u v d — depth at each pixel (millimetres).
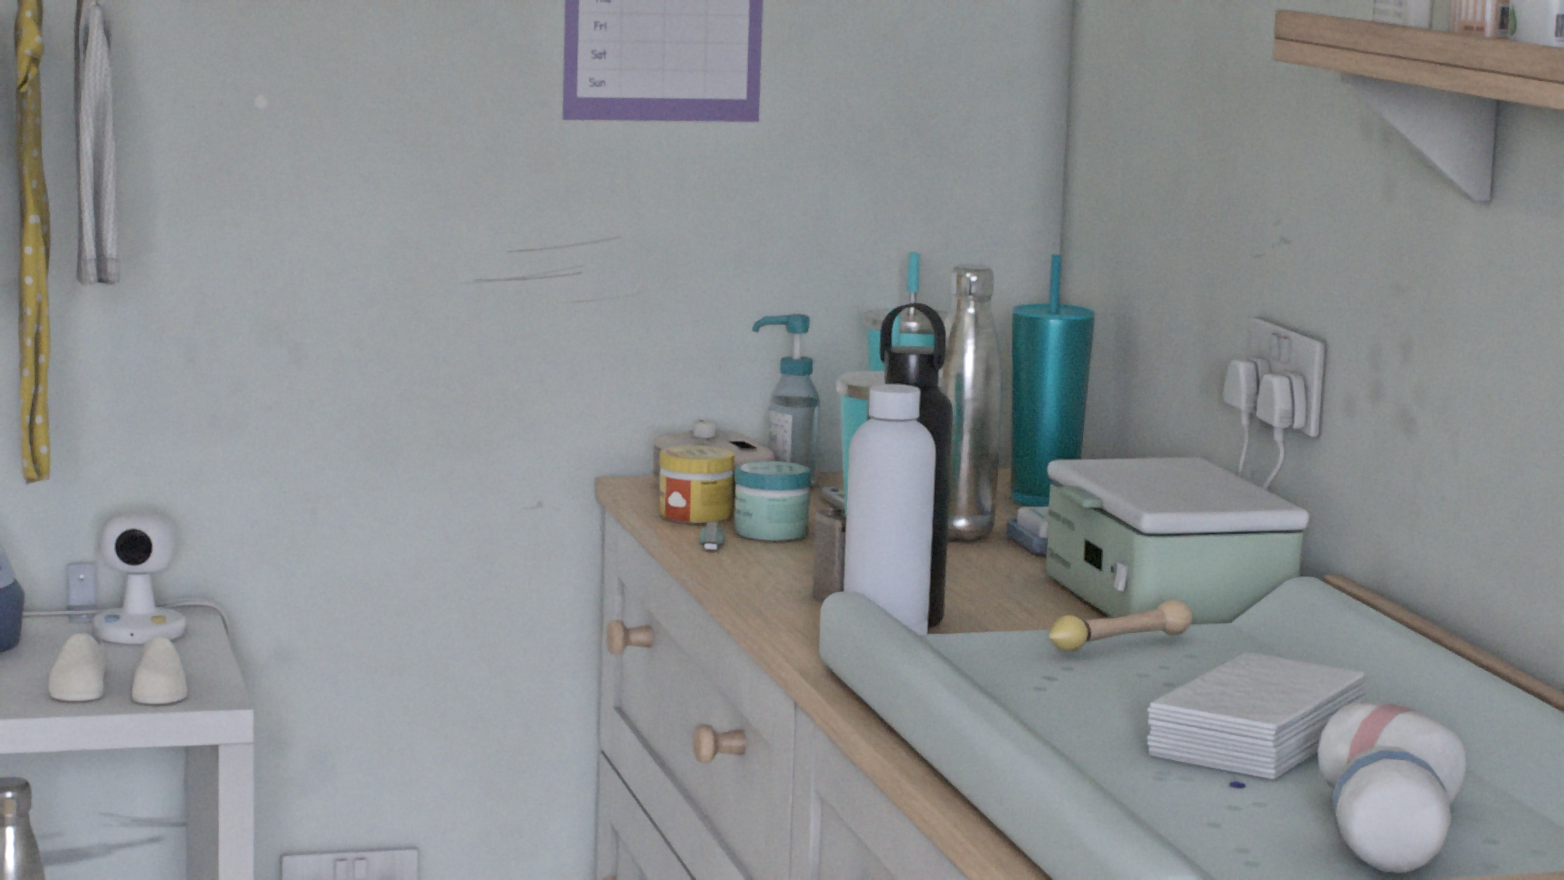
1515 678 2287
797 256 3242
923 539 2504
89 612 3074
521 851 3287
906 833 2203
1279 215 2773
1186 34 2973
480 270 3154
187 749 3131
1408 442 2536
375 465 3164
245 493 3133
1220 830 2001
